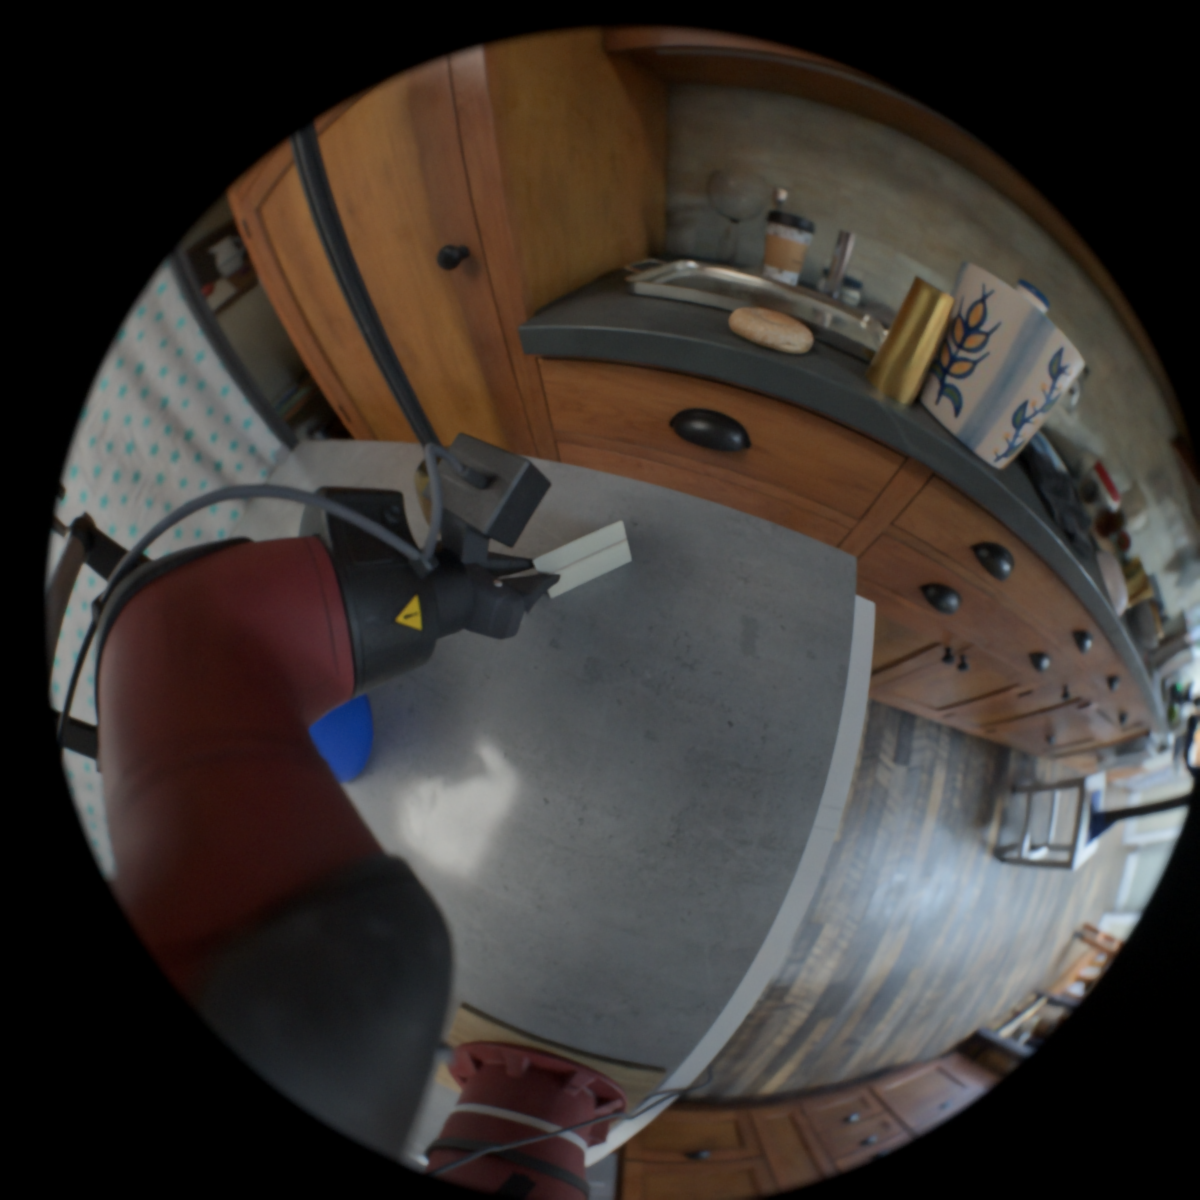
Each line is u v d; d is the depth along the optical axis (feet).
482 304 0.845
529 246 0.689
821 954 2.110
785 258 1.001
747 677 0.952
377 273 0.648
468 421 1.554
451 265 0.606
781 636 0.997
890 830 2.637
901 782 2.844
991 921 1.575
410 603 0.439
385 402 1.504
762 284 1.151
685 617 1.026
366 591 0.368
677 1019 0.526
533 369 1.129
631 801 0.829
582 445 1.498
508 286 0.766
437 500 0.406
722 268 1.176
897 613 1.633
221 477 1.099
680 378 1.004
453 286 0.776
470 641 1.005
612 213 0.880
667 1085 0.363
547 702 0.934
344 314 0.834
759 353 0.755
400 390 0.882
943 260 0.631
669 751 0.879
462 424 1.588
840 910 2.328
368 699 0.907
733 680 0.950
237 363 0.710
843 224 0.850
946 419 0.661
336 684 0.330
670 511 1.180
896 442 0.775
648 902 0.713
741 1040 1.638
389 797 0.806
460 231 0.525
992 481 0.634
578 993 0.577
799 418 0.961
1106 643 0.568
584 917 0.694
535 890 0.724
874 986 1.706
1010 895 1.659
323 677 0.302
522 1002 0.547
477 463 0.536
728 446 1.132
